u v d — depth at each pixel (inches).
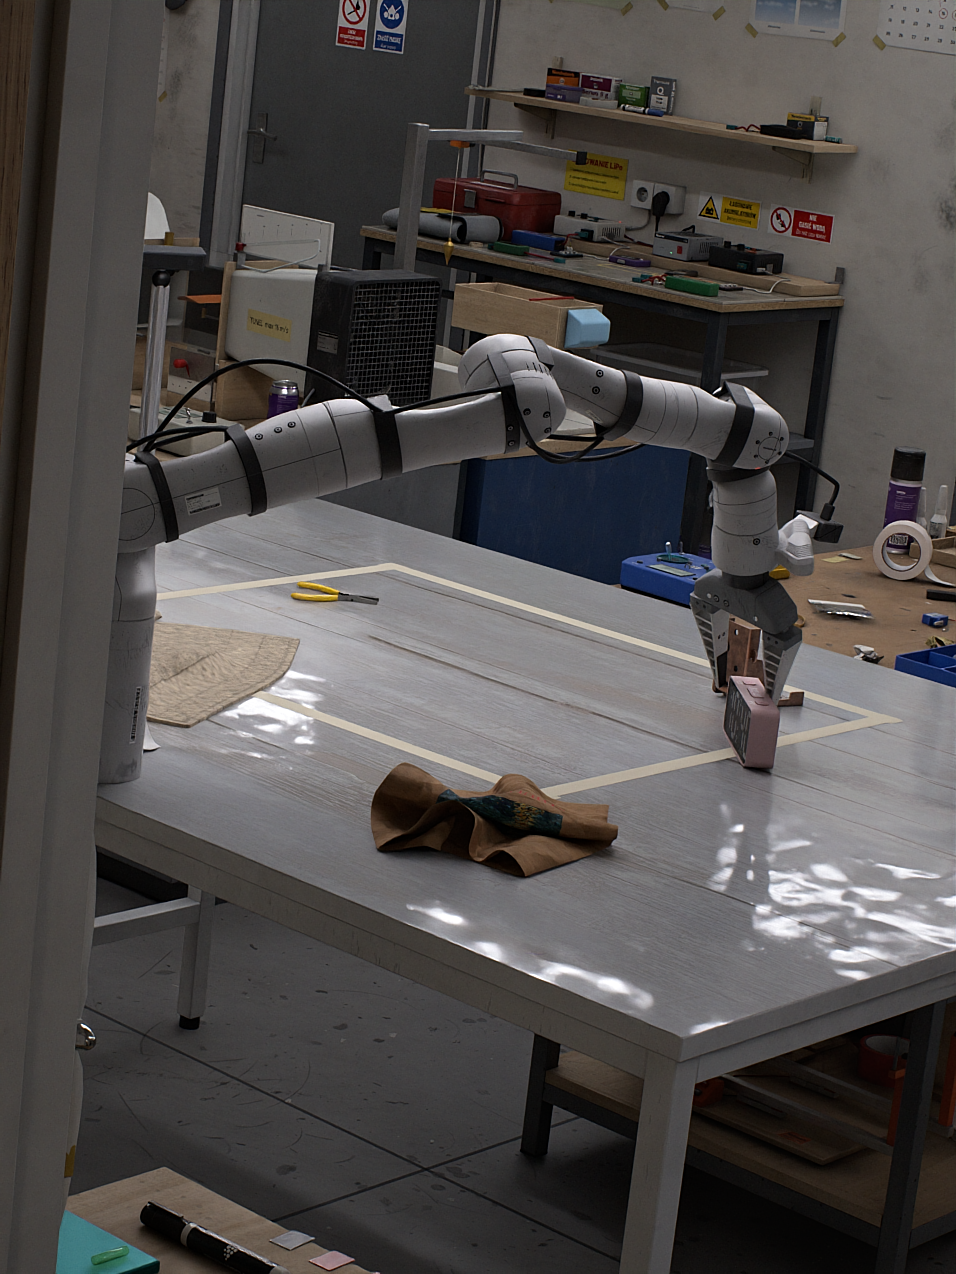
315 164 363.68
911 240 304.76
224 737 134.44
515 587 168.60
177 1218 86.53
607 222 324.50
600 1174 180.84
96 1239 85.01
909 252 305.04
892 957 114.84
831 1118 173.33
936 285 303.25
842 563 190.06
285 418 125.04
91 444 64.43
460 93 347.30
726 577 137.80
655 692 149.50
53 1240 68.95
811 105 310.85
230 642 149.97
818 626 172.68
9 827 64.52
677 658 156.61
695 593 140.25
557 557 239.27
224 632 151.76
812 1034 111.24
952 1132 174.02
